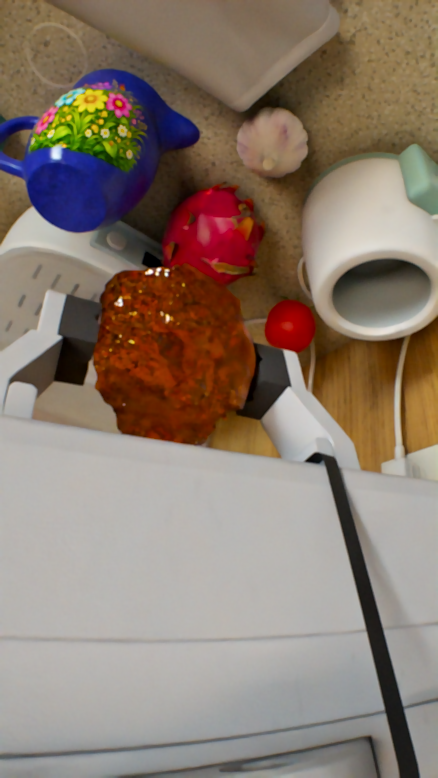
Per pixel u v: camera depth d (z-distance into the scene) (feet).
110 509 0.252
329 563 0.296
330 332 1.937
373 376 1.770
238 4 0.775
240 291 1.784
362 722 0.239
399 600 0.303
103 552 0.237
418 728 0.250
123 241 1.425
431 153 1.213
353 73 1.056
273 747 0.212
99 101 0.973
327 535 0.309
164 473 0.281
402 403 1.599
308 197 1.317
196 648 0.236
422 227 1.078
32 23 1.001
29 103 1.184
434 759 0.240
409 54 0.997
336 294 1.306
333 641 0.272
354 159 1.207
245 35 0.849
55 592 0.214
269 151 1.124
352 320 1.311
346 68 1.047
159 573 0.243
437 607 0.313
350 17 0.945
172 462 0.289
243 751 0.205
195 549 0.261
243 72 0.933
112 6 0.717
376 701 0.259
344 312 1.307
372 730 0.238
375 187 1.124
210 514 0.279
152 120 1.101
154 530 0.257
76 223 1.070
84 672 0.205
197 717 0.214
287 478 0.323
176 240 1.304
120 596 0.227
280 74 0.948
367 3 0.916
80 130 0.935
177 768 0.189
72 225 1.077
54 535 0.230
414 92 1.075
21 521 0.226
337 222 1.141
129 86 1.080
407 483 0.380
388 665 0.233
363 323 1.319
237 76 0.938
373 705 0.257
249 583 0.263
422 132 1.164
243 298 1.816
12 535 0.220
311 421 0.419
